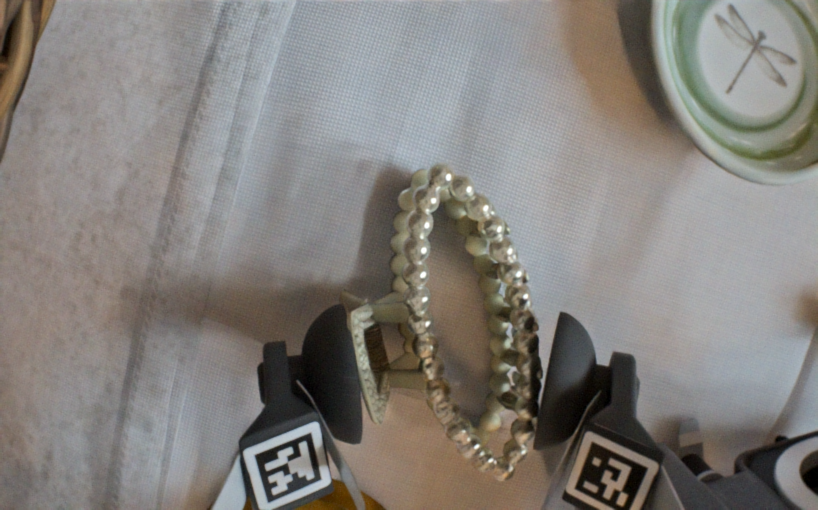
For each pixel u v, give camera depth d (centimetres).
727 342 18.5
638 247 18.2
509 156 17.9
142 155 17.6
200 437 18.6
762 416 18.8
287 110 17.7
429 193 14.4
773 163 16.3
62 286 18.0
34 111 17.6
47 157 17.7
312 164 17.8
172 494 18.8
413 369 15.4
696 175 18.0
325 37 17.5
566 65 17.7
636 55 17.7
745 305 18.4
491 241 15.1
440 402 14.8
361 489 18.8
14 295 18.1
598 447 11.1
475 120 17.8
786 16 16.7
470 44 17.6
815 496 13.9
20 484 18.6
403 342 18.3
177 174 17.6
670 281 18.3
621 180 18.0
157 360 18.1
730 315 18.4
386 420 18.6
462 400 18.5
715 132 16.7
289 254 18.1
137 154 17.6
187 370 18.1
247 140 17.5
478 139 17.8
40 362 18.2
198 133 17.5
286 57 17.6
